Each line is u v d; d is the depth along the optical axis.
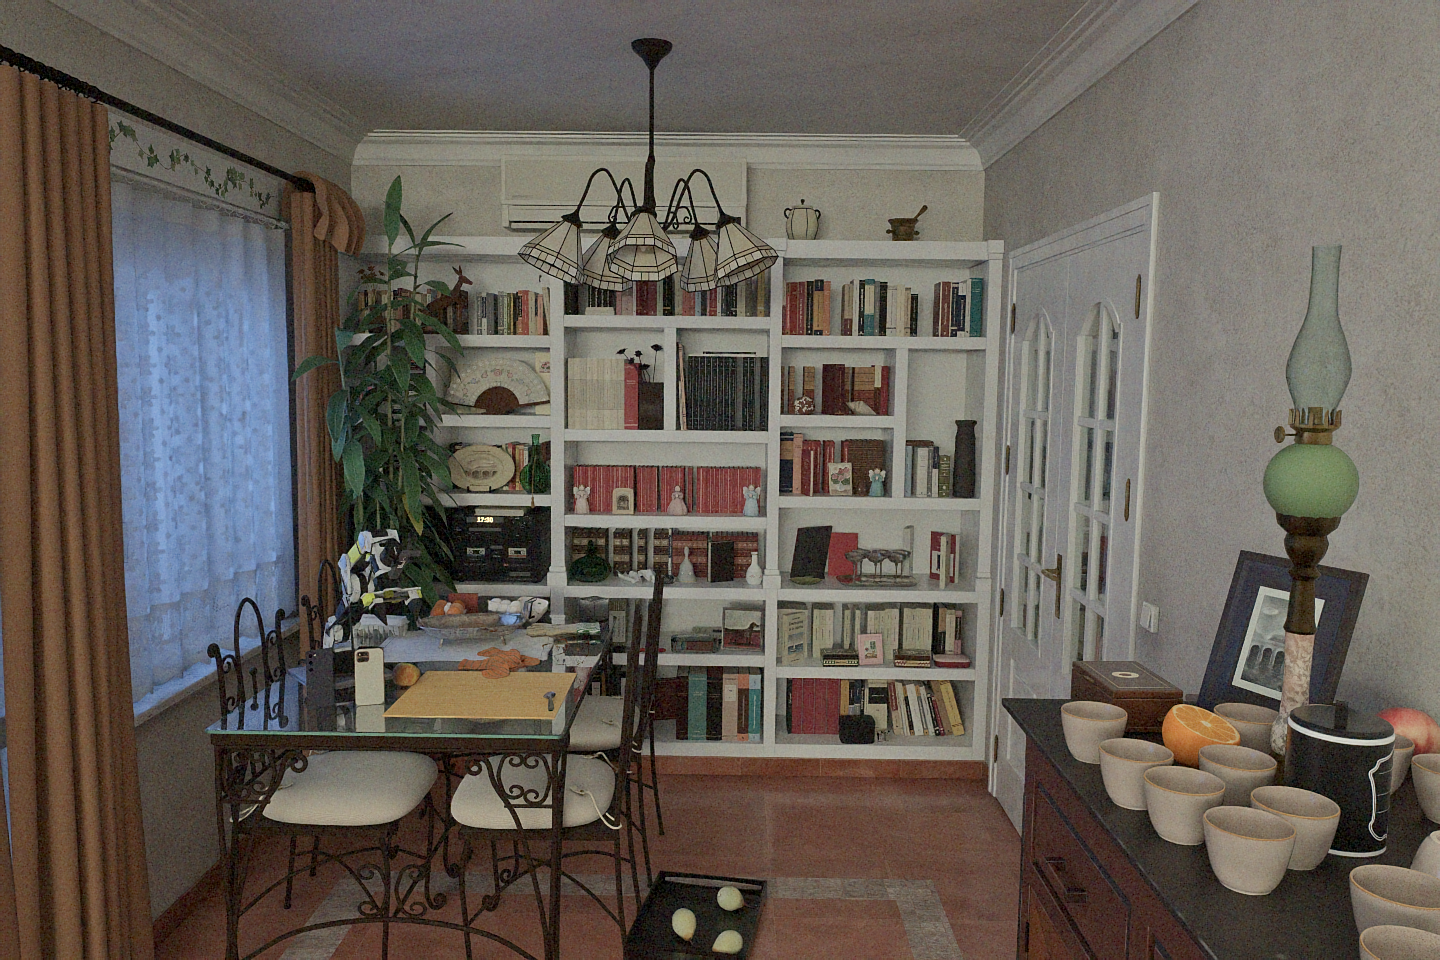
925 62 3.353
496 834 2.831
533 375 4.410
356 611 3.083
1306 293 1.984
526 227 4.438
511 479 4.507
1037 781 1.746
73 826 2.410
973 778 4.406
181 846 3.216
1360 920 1.022
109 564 2.550
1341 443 1.864
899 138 4.419
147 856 3.027
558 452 4.319
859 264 4.472
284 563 3.935
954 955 3.072
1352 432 1.831
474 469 4.415
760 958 3.045
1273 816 1.181
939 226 4.564
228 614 3.386
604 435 4.315
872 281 4.287
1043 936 1.714
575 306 4.327
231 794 2.721
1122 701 1.631
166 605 3.042
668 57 3.331
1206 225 2.407
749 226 4.574
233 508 3.794
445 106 3.994
